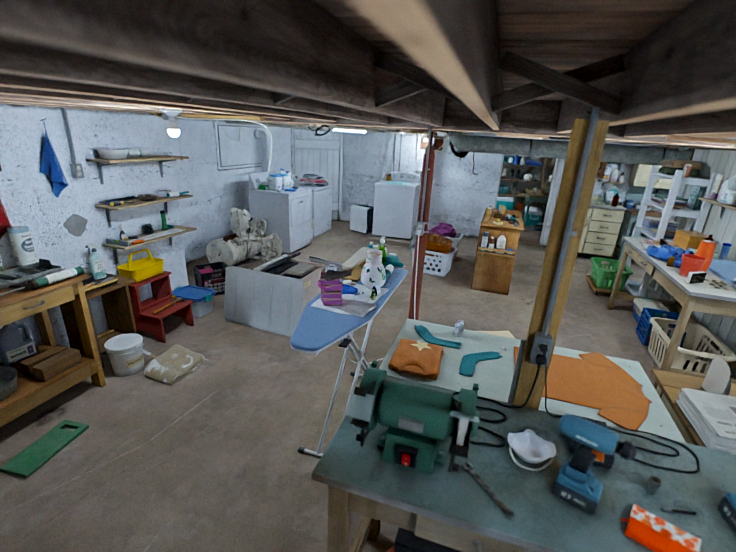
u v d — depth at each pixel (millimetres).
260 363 3113
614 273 5216
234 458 2202
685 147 4290
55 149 2682
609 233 6258
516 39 1081
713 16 627
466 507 1023
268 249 5142
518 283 5202
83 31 416
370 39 1180
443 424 1061
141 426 2390
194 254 5336
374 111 1378
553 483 1110
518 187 9683
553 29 957
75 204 2873
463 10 406
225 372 2972
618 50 1115
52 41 399
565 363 1834
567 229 1172
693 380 1793
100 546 1692
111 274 3129
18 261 2478
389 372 1698
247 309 3646
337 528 1202
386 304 4329
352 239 6886
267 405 2644
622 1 743
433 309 4270
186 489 1993
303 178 6931
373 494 1055
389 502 1046
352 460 1153
